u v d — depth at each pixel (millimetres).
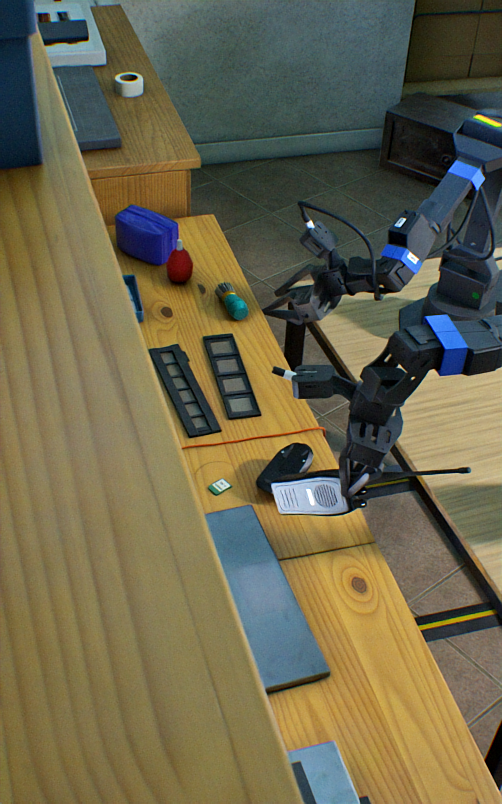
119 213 2105
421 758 1298
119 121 2300
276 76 3749
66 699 335
